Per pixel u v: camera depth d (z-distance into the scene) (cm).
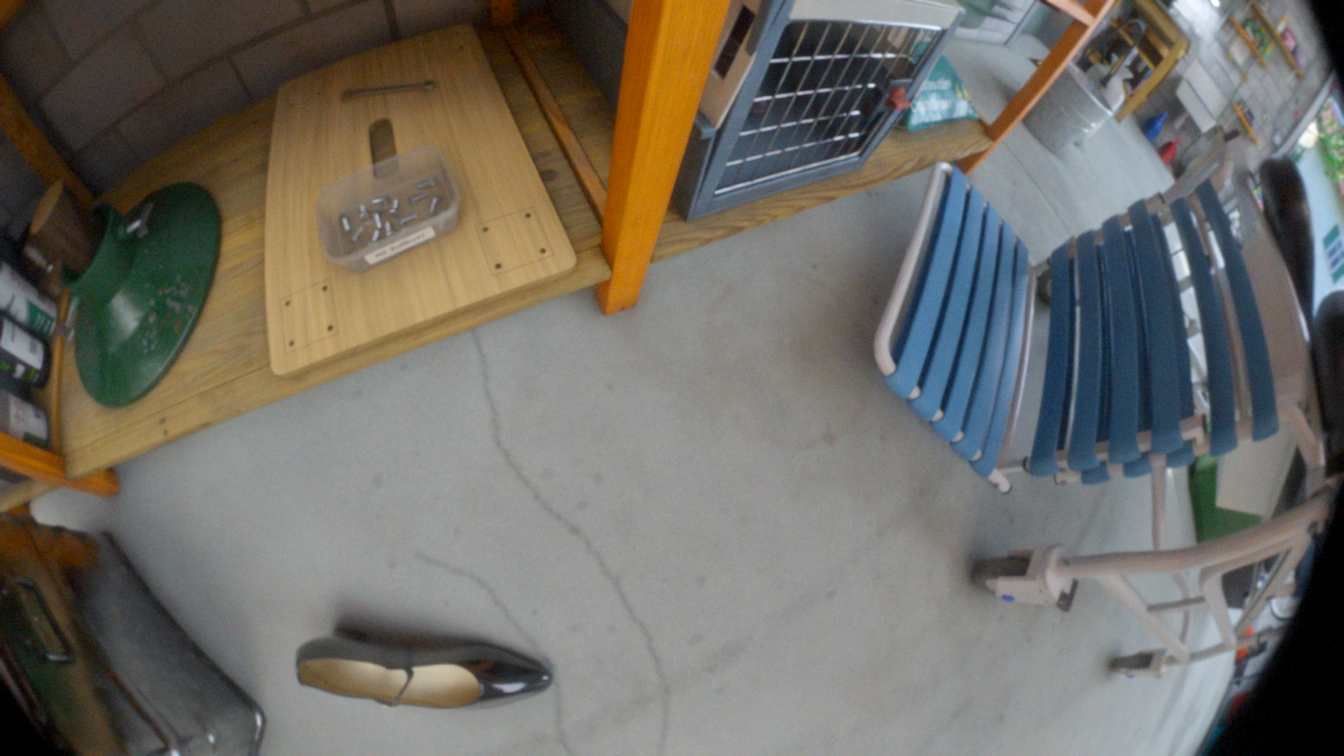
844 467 48.7
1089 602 38.2
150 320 30.9
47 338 26.7
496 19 59.0
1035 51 150.8
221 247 39.0
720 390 51.6
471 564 39.4
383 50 54.6
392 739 27.5
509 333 51.6
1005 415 42.6
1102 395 32.2
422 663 29.3
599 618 38.5
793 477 47.6
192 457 37.2
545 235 42.9
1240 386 12.7
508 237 42.4
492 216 43.3
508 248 41.8
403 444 44.0
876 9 28.1
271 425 41.8
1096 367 33.3
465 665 30.8
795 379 53.3
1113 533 44.5
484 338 51.0
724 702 34.7
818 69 55.5
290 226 39.9
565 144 49.7
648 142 28.9
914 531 45.3
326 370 35.4
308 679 23.0
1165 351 23.5
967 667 35.6
